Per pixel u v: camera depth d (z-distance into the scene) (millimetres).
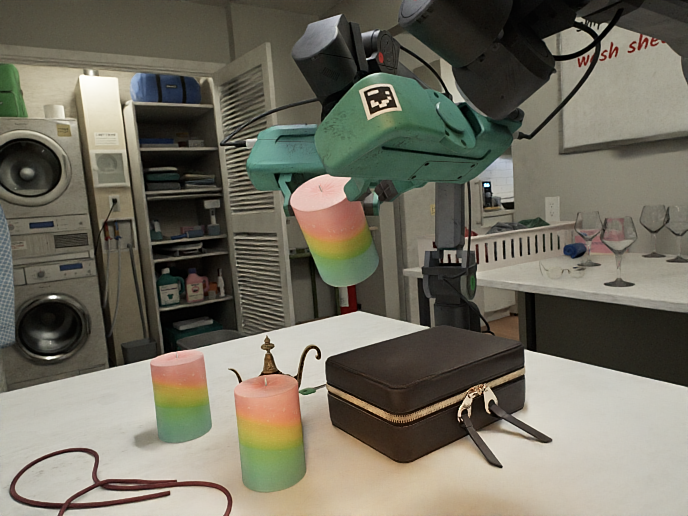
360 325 1152
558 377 752
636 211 1955
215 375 878
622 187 1988
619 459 519
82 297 3255
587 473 498
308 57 541
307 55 543
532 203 2347
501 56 345
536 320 2409
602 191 2058
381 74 362
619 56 1925
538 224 2093
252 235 3264
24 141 3078
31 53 2802
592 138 2055
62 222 3168
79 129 3761
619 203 2006
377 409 555
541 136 2263
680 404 633
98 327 3316
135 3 3089
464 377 581
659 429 574
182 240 3539
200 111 3717
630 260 1797
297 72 3598
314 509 473
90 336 3293
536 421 617
